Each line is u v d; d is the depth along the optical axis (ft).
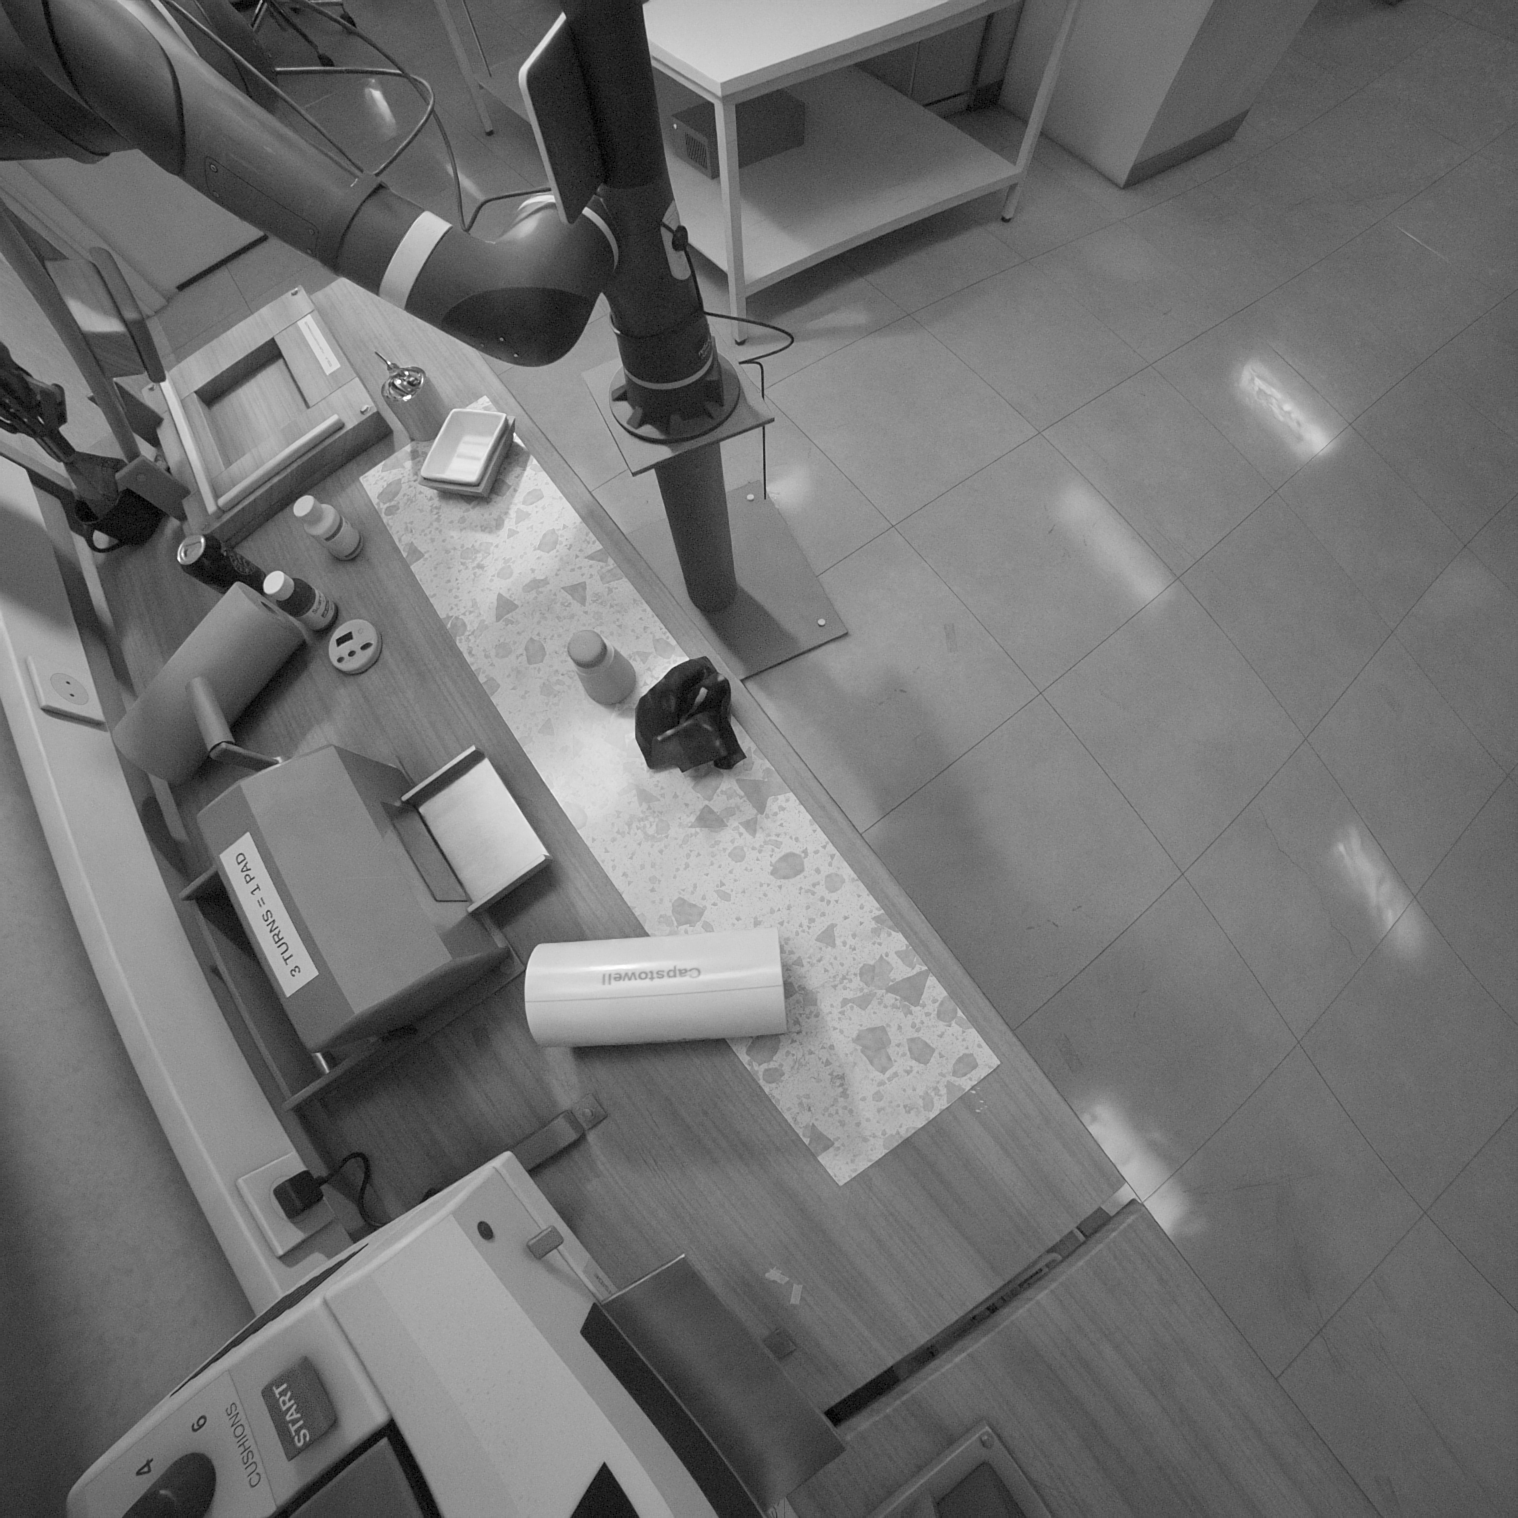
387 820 2.013
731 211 4.760
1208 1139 4.502
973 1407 1.857
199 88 1.436
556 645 2.557
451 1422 0.945
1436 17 7.942
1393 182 7.192
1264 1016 4.720
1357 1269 4.182
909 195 5.963
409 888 1.862
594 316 6.488
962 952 4.941
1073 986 4.853
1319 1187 4.343
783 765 2.435
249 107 1.492
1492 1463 3.922
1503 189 7.098
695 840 2.373
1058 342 6.348
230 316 6.801
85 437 3.570
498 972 2.248
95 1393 1.226
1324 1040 4.639
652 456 3.200
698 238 5.798
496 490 2.735
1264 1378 1.846
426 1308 1.029
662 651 2.542
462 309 1.963
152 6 1.435
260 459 2.646
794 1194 2.078
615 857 2.362
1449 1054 4.552
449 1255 1.124
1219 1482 1.781
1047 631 5.546
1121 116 6.457
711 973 1.942
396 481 2.766
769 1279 2.002
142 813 2.301
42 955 1.659
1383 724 5.295
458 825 2.282
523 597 2.609
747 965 1.950
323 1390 0.942
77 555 2.746
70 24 1.357
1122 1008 4.796
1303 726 5.307
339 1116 2.142
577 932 2.305
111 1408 1.232
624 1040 1.964
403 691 2.529
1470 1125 4.411
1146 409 6.136
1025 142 5.816
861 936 2.284
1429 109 7.513
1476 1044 4.564
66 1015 1.619
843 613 5.606
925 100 7.063
